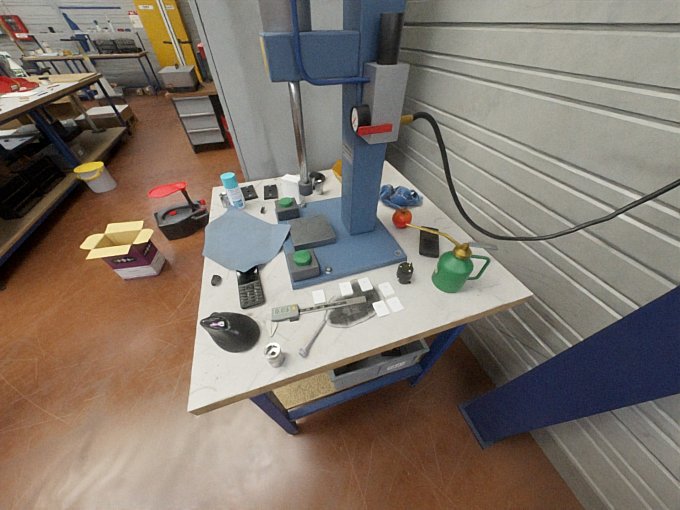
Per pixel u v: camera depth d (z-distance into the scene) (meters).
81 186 2.736
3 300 1.618
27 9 5.294
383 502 0.929
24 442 1.069
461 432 1.085
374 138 0.447
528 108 0.788
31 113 2.217
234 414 1.140
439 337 0.838
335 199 0.829
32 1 5.245
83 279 1.746
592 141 0.655
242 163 1.113
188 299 1.614
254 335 0.468
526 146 0.827
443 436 1.075
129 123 4.198
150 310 1.554
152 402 1.179
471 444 1.054
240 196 0.791
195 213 2.054
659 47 0.516
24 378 1.262
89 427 1.107
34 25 5.466
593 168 0.666
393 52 0.367
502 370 1.154
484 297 0.554
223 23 0.785
